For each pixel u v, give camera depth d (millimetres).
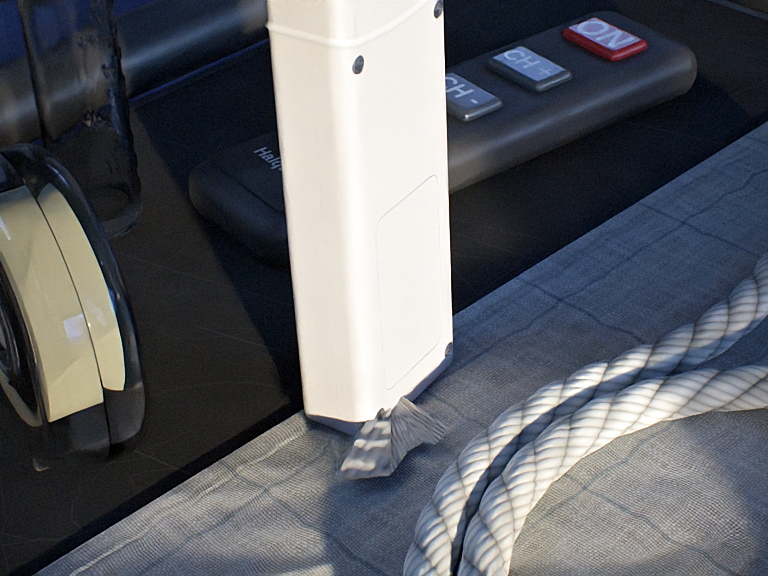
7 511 386
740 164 501
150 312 451
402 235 382
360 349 384
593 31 537
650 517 373
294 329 442
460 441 398
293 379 423
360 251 369
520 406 393
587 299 445
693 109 533
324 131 354
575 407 395
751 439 394
